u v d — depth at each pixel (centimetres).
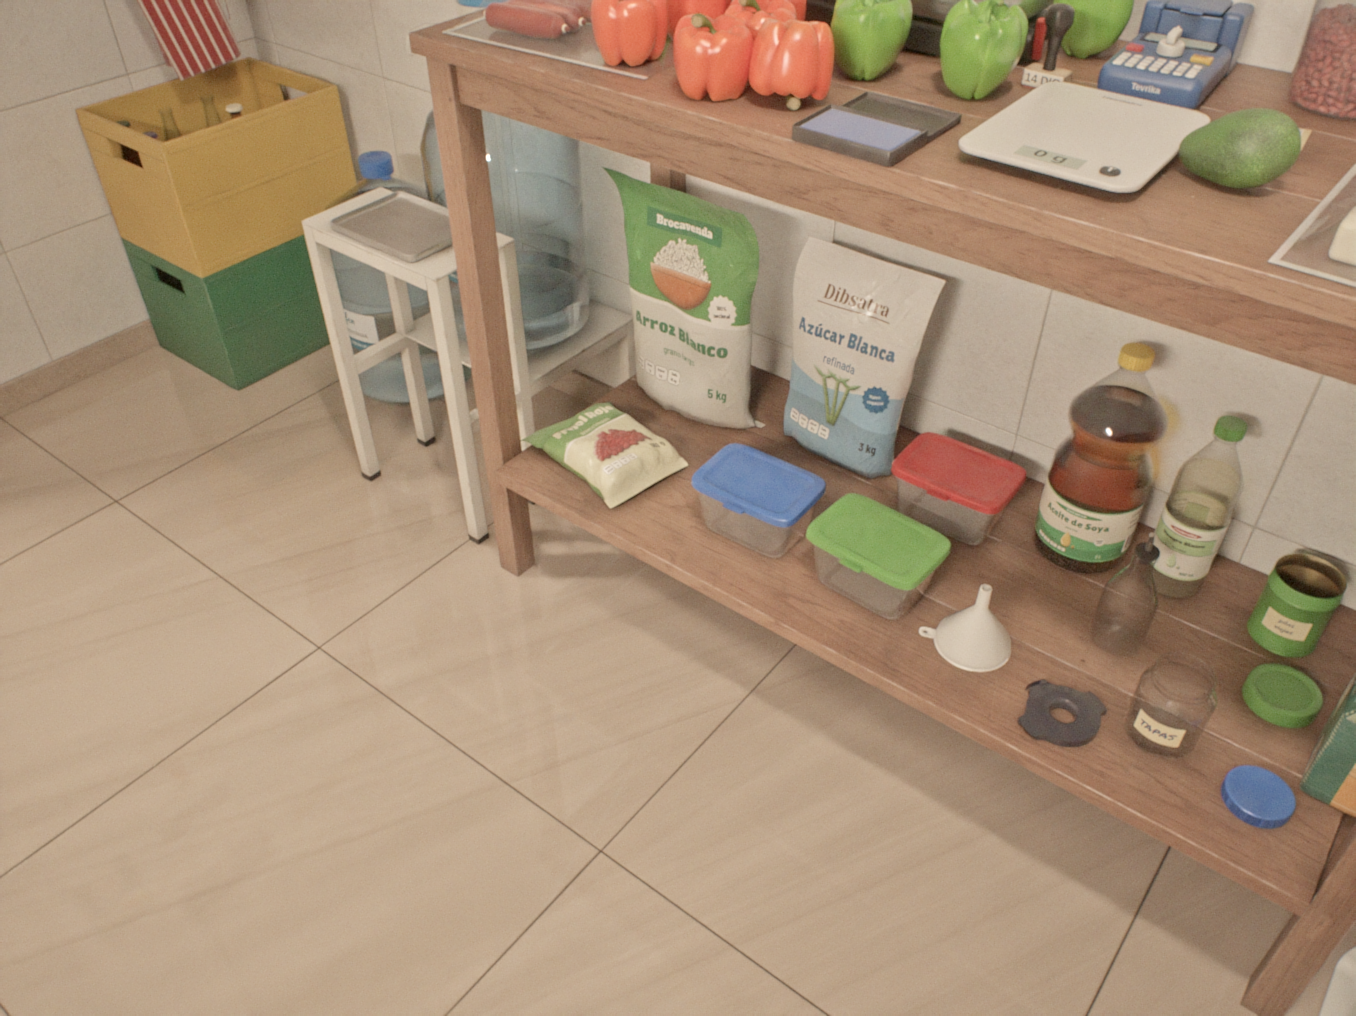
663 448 168.5
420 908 141.1
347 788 155.3
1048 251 97.9
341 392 232.6
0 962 135.7
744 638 177.5
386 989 132.9
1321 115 109.9
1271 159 91.8
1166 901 141.5
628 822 151.0
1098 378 153.6
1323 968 134.6
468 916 140.2
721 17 112.4
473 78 132.9
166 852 147.5
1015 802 153.2
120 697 168.3
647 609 182.6
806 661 173.6
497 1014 130.5
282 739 162.0
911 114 109.7
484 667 172.8
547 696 168.2
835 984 133.2
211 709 166.5
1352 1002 130.7
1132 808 123.2
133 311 240.6
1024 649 141.8
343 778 156.6
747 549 156.8
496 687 169.6
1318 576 140.7
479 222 147.5
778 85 108.5
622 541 159.0
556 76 120.2
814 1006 131.2
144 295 237.5
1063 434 161.8
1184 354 144.0
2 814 152.2
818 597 149.2
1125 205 93.9
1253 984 128.0
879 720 164.4
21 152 209.6
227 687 169.8
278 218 223.6
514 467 171.7
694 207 158.4
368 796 154.3
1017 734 131.2
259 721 164.6
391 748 160.7
